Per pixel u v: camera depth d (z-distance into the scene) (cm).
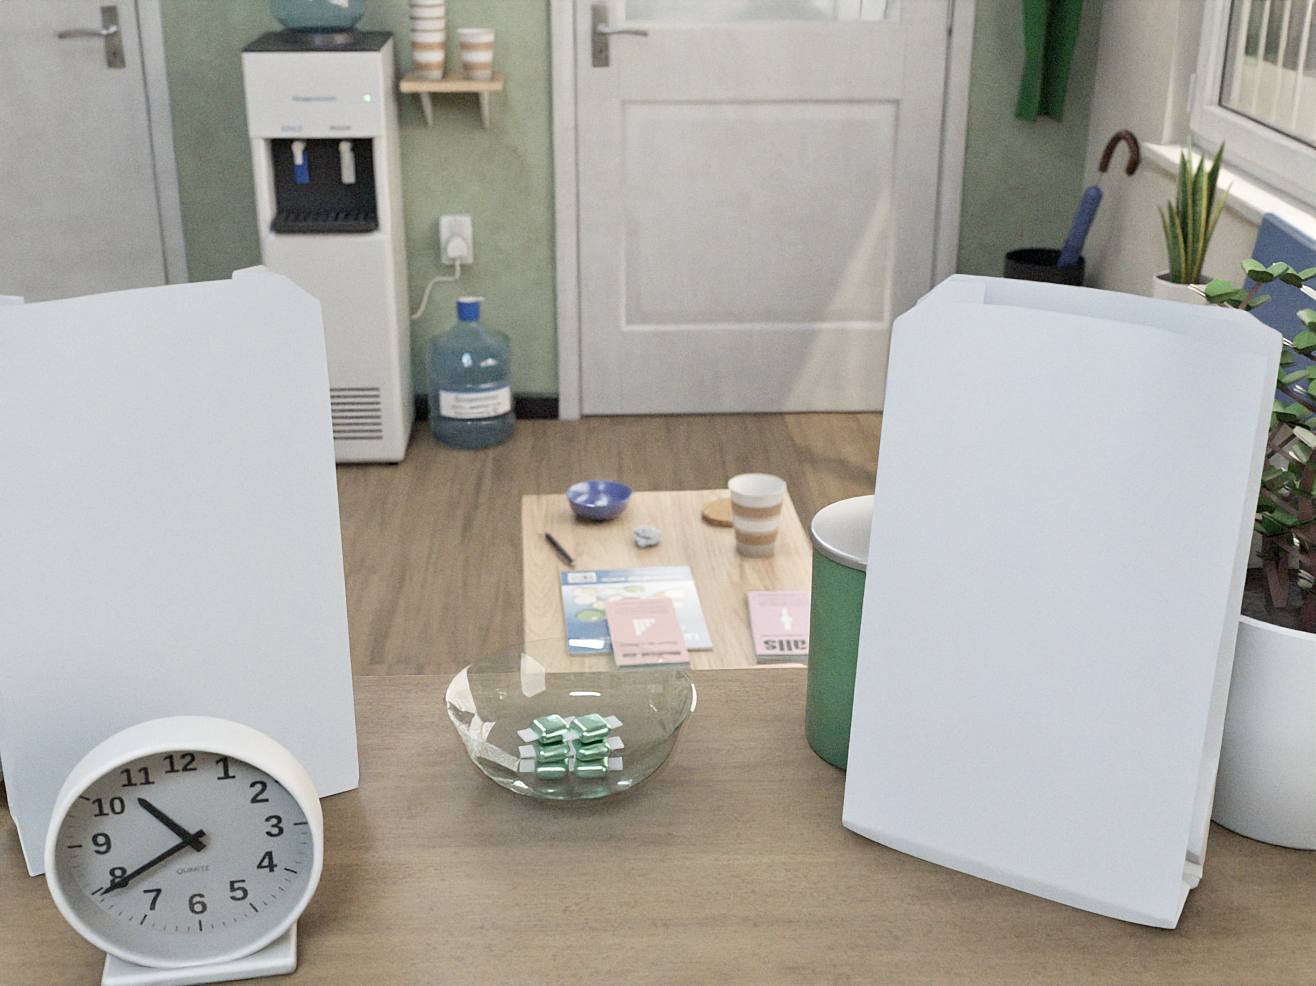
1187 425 64.2
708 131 422.4
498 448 427.3
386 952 67.9
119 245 425.1
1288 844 74.7
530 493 399.1
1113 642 67.3
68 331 65.5
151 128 414.3
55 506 67.6
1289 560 81.6
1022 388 67.9
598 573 254.3
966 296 68.1
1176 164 354.1
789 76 417.9
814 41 415.0
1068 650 68.3
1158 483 65.3
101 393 67.0
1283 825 74.1
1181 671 65.9
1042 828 70.5
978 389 68.6
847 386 450.1
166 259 426.9
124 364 67.0
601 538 267.9
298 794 63.9
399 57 411.0
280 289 69.2
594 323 439.6
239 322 68.8
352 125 381.4
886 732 73.3
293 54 374.8
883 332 444.8
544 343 440.8
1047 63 417.9
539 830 76.1
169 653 72.2
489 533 376.8
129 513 69.2
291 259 392.5
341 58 375.6
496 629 332.5
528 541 266.7
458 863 73.7
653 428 441.7
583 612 241.8
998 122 424.9
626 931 69.3
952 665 71.0
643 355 443.7
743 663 228.6
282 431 71.3
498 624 334.5
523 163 422.5
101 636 70.5
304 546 73.7
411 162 420.9
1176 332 65.7
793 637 233.6
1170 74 368.3
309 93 378.2
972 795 71.9
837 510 81.4
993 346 68.2
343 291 396.0
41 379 65.6
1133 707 67.3
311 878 65.5
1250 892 71.9
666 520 274.8
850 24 414.4
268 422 70.9
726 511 275.4
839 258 436.8
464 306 418.2
